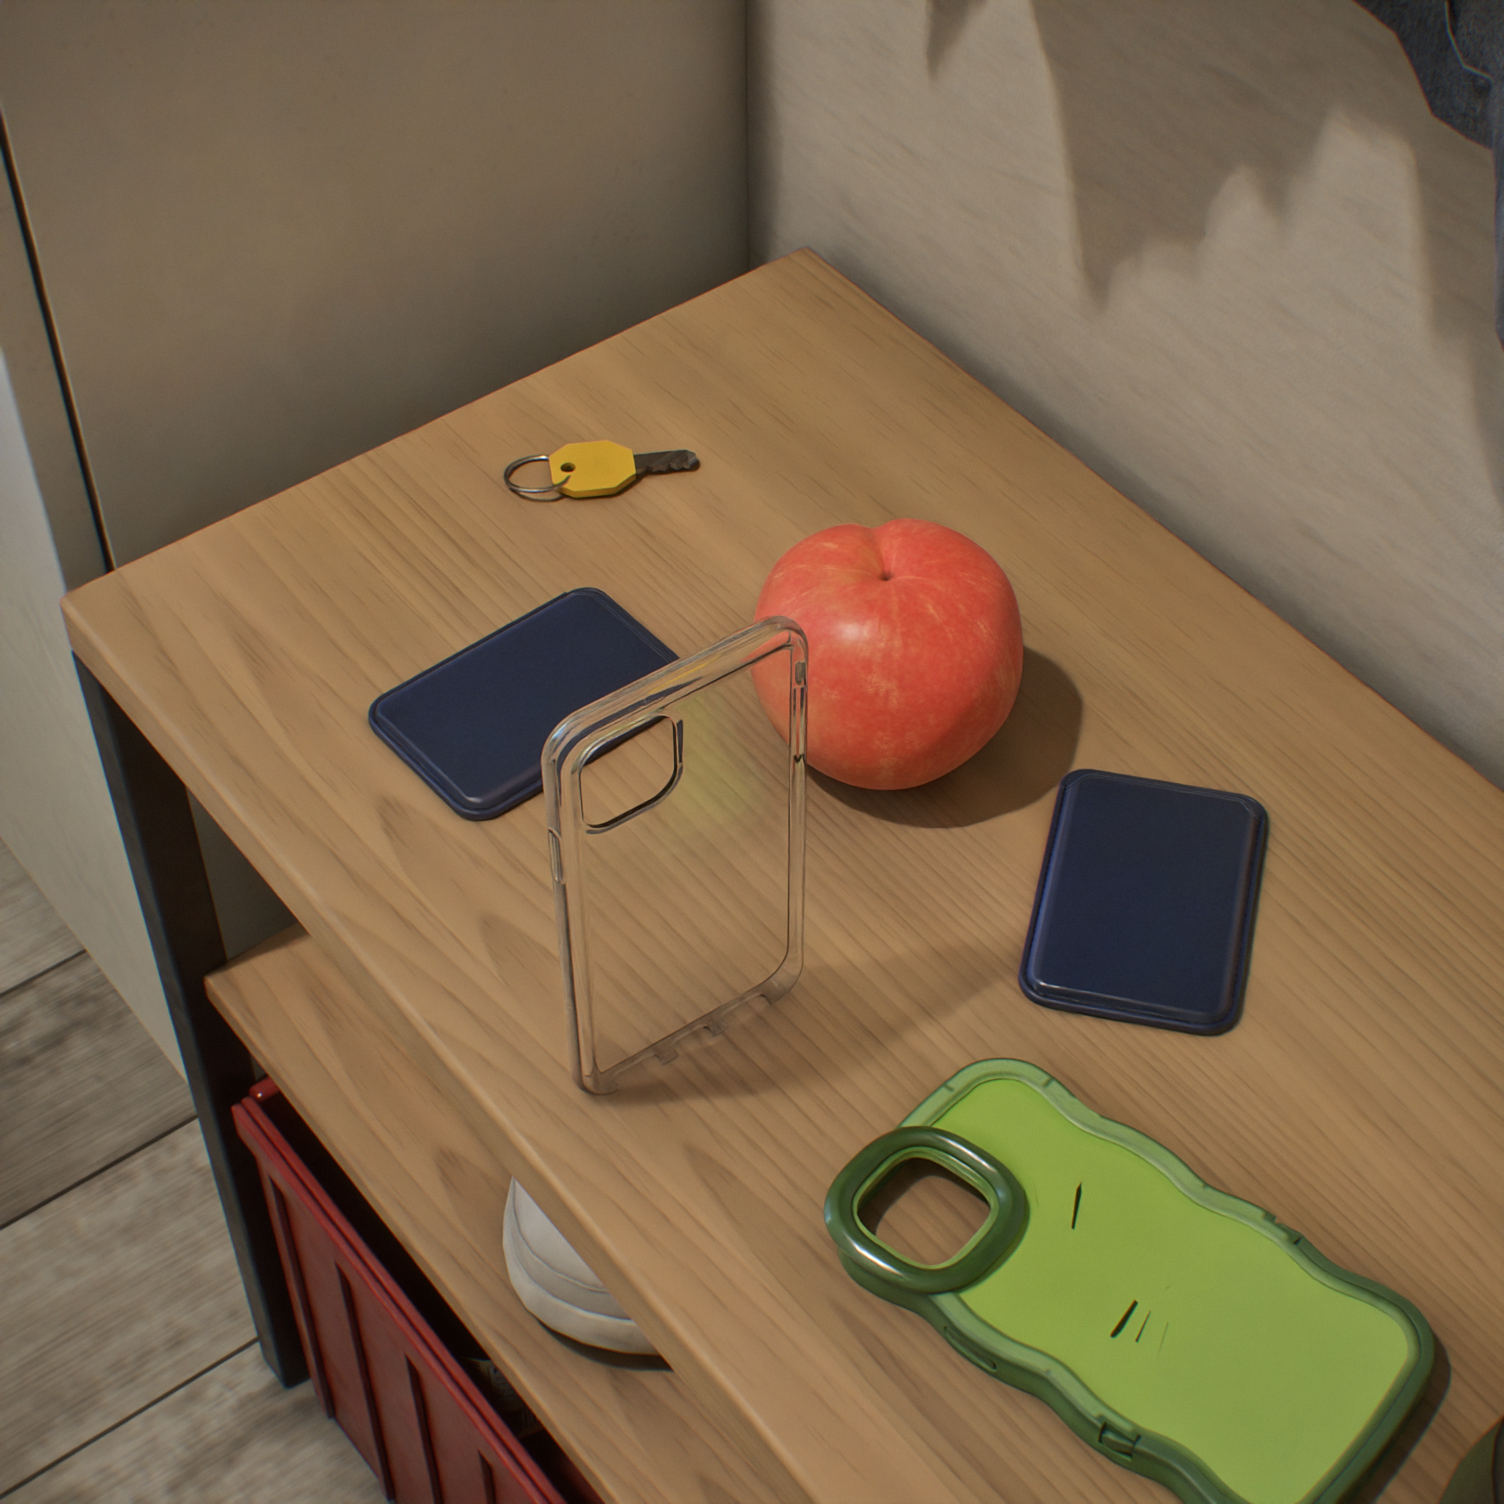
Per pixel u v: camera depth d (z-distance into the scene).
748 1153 0.758
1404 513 0.844
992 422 0.969
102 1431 1.256
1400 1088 0.772
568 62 0.980
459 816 0.844
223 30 0.879
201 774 0.861
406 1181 0.982
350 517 0.937
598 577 0.916
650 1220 0.744
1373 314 0.813
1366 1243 0.737
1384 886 0.822
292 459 1.013
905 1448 0.697
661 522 0.935
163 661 0.891
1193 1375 0.699
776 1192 0.750
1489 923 0.812
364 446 1.032
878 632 0.797
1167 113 0.848
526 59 0.967
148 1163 1.356
